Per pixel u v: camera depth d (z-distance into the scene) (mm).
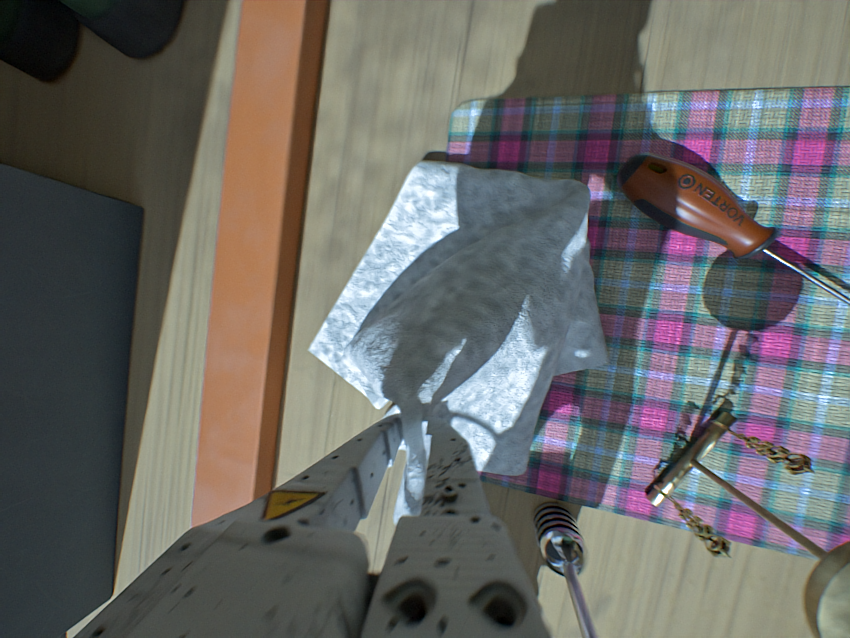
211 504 221
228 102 234
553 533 159
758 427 156
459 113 189
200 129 241
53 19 253
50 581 233
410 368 106
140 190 259
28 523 216
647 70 165
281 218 200
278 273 204
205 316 245
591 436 175
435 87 194
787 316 151
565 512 175
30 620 225
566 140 174
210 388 218
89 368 238
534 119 178
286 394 228
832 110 144
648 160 145
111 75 264
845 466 147
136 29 226
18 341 198
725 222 139
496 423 154
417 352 112
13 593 213
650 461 168
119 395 261
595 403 174
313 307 220
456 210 176
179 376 253
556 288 137
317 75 212
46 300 208
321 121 215
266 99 200
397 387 104
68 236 213
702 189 137
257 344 207
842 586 75
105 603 285
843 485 147
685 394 163
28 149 294
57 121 283
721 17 156
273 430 224
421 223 188
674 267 163
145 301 260
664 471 167
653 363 167
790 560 155
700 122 158
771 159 151
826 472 149
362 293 205
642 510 170
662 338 165
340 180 212
